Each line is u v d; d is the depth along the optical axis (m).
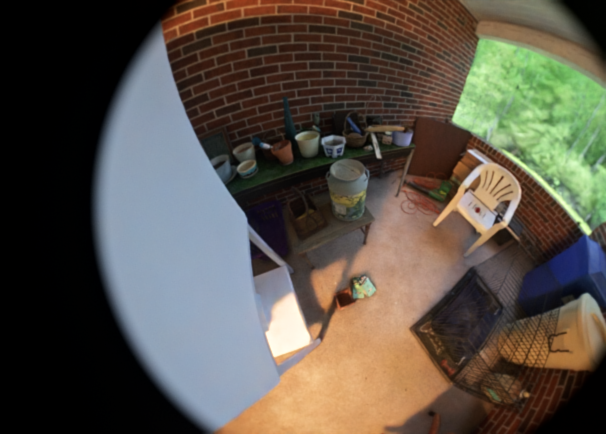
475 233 1.627
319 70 0.824
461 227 1.670
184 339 0.072
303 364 0.651
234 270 0.320
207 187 0.295
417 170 2.210
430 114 1.754
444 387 0.569
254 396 0.107
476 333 0.815
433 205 1.872
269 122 0.903
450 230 1.622
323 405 0.460
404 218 1.670
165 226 0.122
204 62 0.339
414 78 1.235
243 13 0.271
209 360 0.089
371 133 1.185
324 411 0.427
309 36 0.597
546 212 1.099
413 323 0.948
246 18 0.306
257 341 0.246
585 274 0.357
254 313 0.311
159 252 0.095
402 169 2.351
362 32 0.714
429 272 1.260
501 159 1.492
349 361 0.721
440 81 1.394
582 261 0.448
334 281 1.127
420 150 1.976
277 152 0.801
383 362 0.734
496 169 1.213
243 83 0.599
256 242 0.641
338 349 0.773
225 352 0.132
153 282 0.066
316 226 0.901
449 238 1.543
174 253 0.129
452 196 2.006
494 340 0.782
